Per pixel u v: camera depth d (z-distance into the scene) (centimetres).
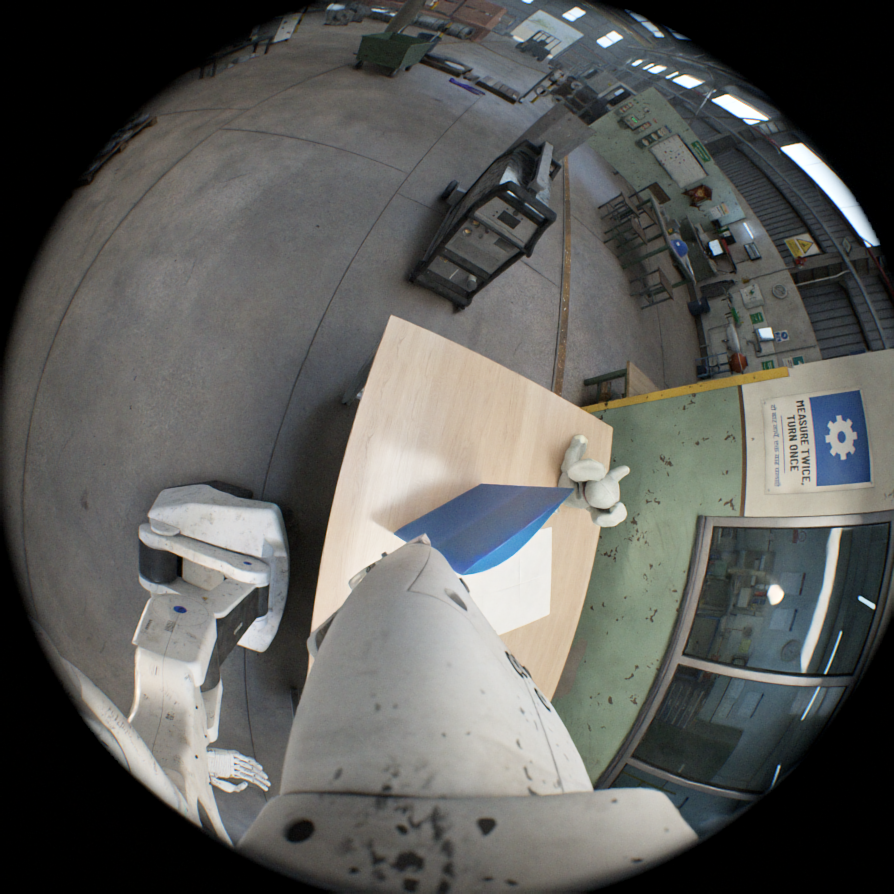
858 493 35.7
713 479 104.7
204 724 19.8
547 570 83.2
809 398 64.4
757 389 90.6
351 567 57.7
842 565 120.2
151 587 52.6
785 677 38.1
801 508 62.0
